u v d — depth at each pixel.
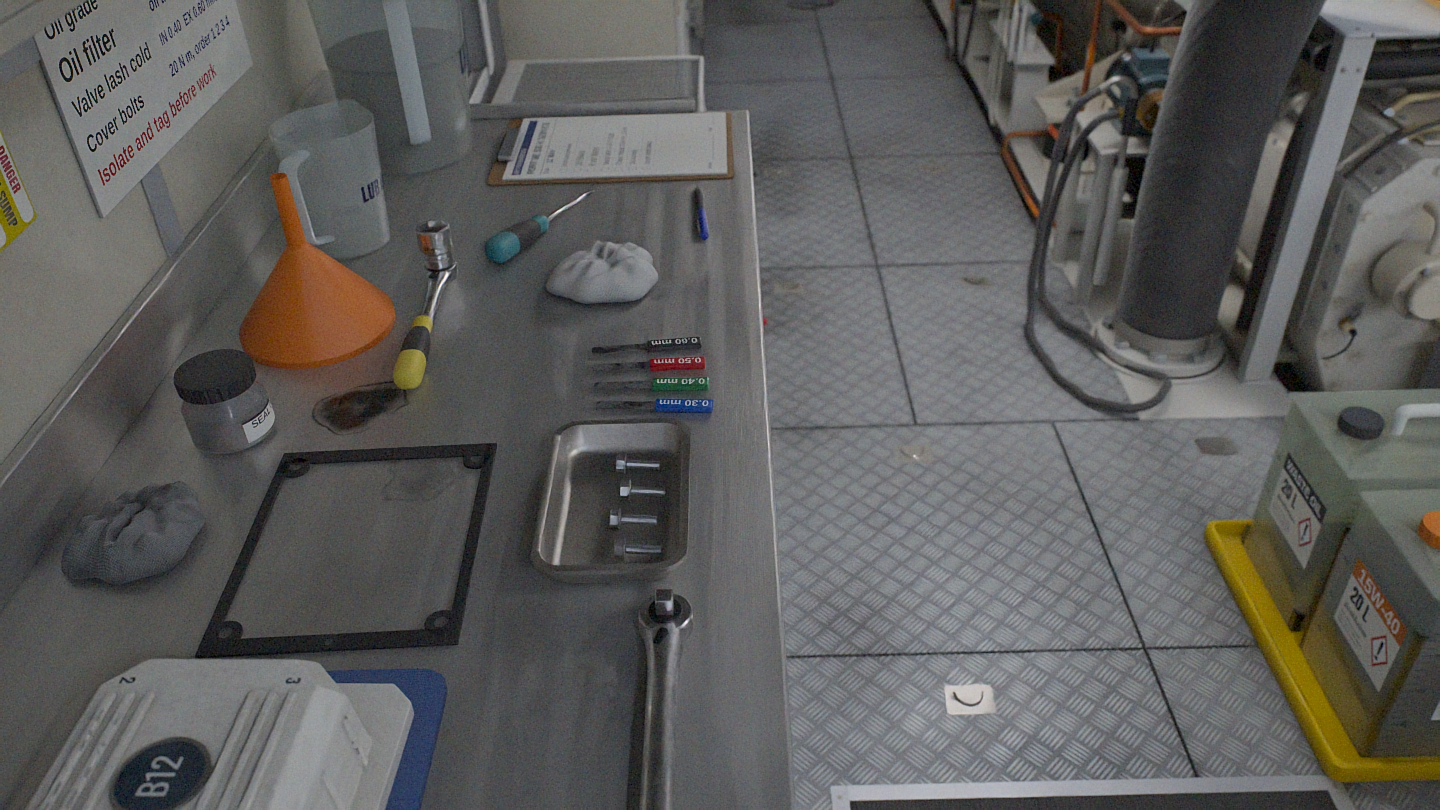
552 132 1.609
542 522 0.900
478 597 0.873
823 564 2.140
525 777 0.739
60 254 0.987
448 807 0.722
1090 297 2.904
